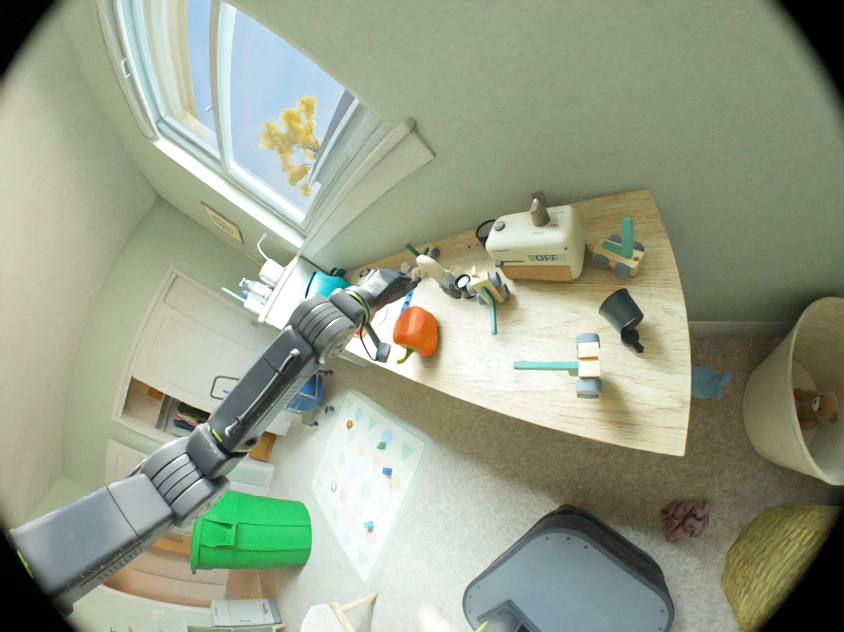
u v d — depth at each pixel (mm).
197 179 694
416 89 238
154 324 1247
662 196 196
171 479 100
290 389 211
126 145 469
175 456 120
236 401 177
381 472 967
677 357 116
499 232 273
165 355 1312
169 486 94
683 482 211
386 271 359
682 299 128
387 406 1236
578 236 204
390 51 187
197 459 135
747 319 189
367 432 1217
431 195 447
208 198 872
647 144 155
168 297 1380
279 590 745
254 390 186
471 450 752
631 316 137
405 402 1154
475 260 411
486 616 193
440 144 321
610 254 199
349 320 253
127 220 895
